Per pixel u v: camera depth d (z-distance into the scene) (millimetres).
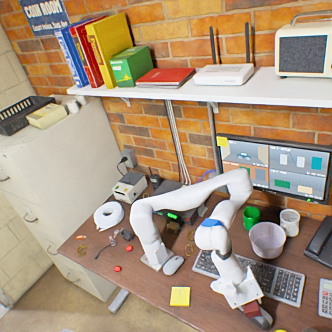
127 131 1736
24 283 2250
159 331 1804
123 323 1896
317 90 815
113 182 1897
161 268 1306
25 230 2176
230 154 1287
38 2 1487
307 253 1192
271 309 1065
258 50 1033
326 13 774
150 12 1177
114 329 1877
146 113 1550
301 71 863
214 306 1121
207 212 1531
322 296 1047
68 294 2169
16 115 1721
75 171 1620
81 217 1718
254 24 989
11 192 1645
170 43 1212
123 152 1809
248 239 1336
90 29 1100
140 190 1768
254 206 1492
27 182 1390
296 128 1133
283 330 984
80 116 1582
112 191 1904
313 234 1281
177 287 1209
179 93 1024
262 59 1045
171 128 1514
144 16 1203
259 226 1298
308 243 1251
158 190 1673
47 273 2377
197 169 1596
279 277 1136
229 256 852
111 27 1164
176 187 1659
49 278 2331
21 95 1971
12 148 1351
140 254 1404
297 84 874
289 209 1302
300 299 1057
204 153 1492
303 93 819
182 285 1222
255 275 1169
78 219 1701
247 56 1015
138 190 1750
